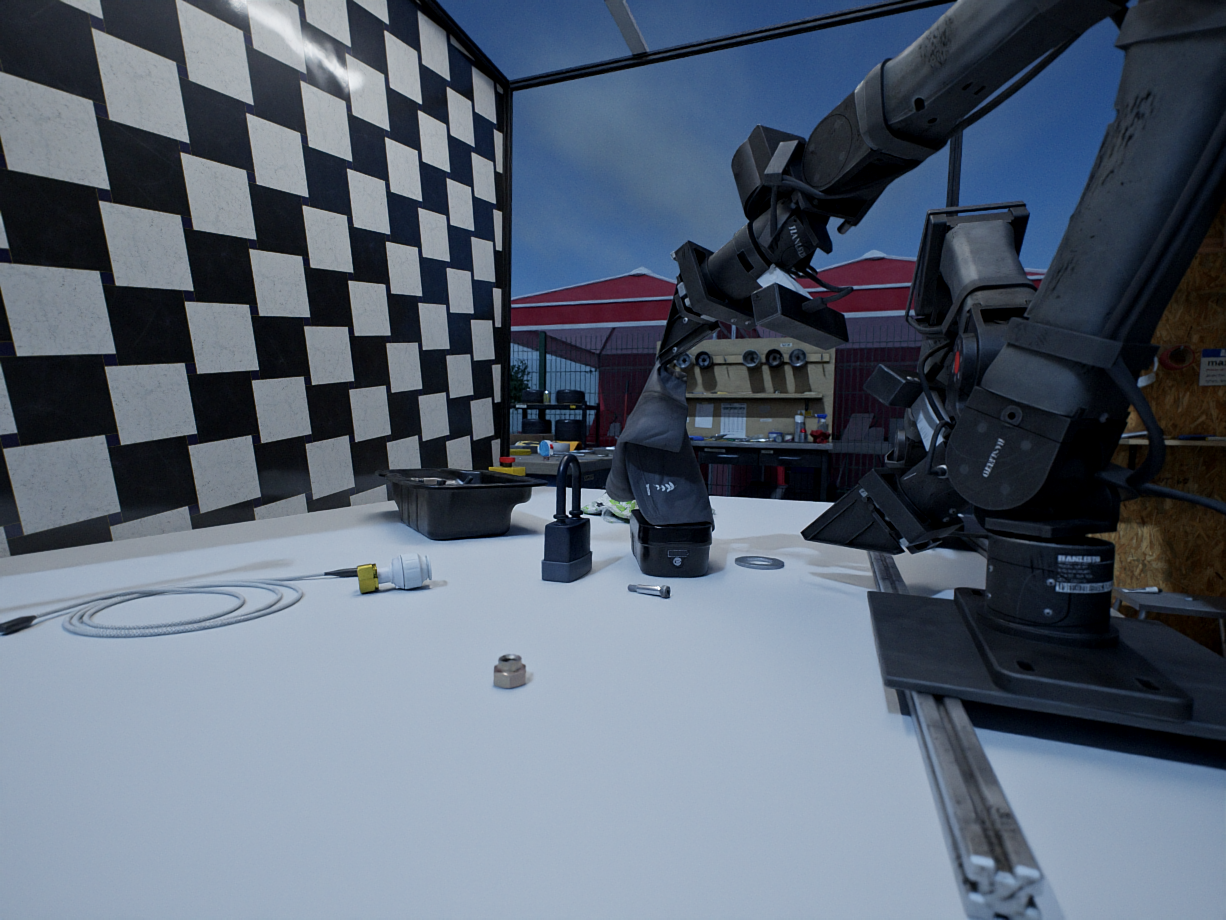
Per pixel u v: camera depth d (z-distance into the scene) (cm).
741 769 27.3
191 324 84.2
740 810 24.3
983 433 37.4
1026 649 33.2
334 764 27.1
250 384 92.9
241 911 18.9
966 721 28.0
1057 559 34.0
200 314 85.3
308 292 102.3
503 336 160.6
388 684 35.5
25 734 29.3
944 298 67.3
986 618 36.9
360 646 41.5
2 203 65.2
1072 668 30.6
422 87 127.5
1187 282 253.3
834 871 21.1
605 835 22.7
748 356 499.6
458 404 144.0
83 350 72.4
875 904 19.7
